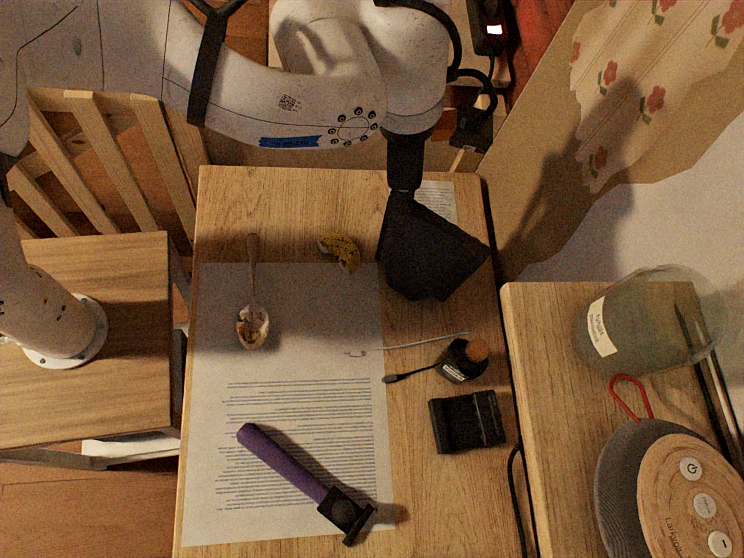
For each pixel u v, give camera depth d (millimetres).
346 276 906
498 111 934
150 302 898
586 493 417
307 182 963
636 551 356
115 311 884
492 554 781
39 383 827
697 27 501
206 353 825
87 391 832
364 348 865
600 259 658
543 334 462
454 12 1032
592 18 673
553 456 424
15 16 317
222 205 921
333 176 975
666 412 452
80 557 1325
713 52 482
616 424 441
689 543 353
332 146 439
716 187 480
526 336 458
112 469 1406
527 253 859
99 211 1152
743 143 451
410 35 424
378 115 424
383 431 821
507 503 810
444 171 1121
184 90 375
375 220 955
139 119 880
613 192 631
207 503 750
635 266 591
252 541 741
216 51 355
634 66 592
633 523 360
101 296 889
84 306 833
